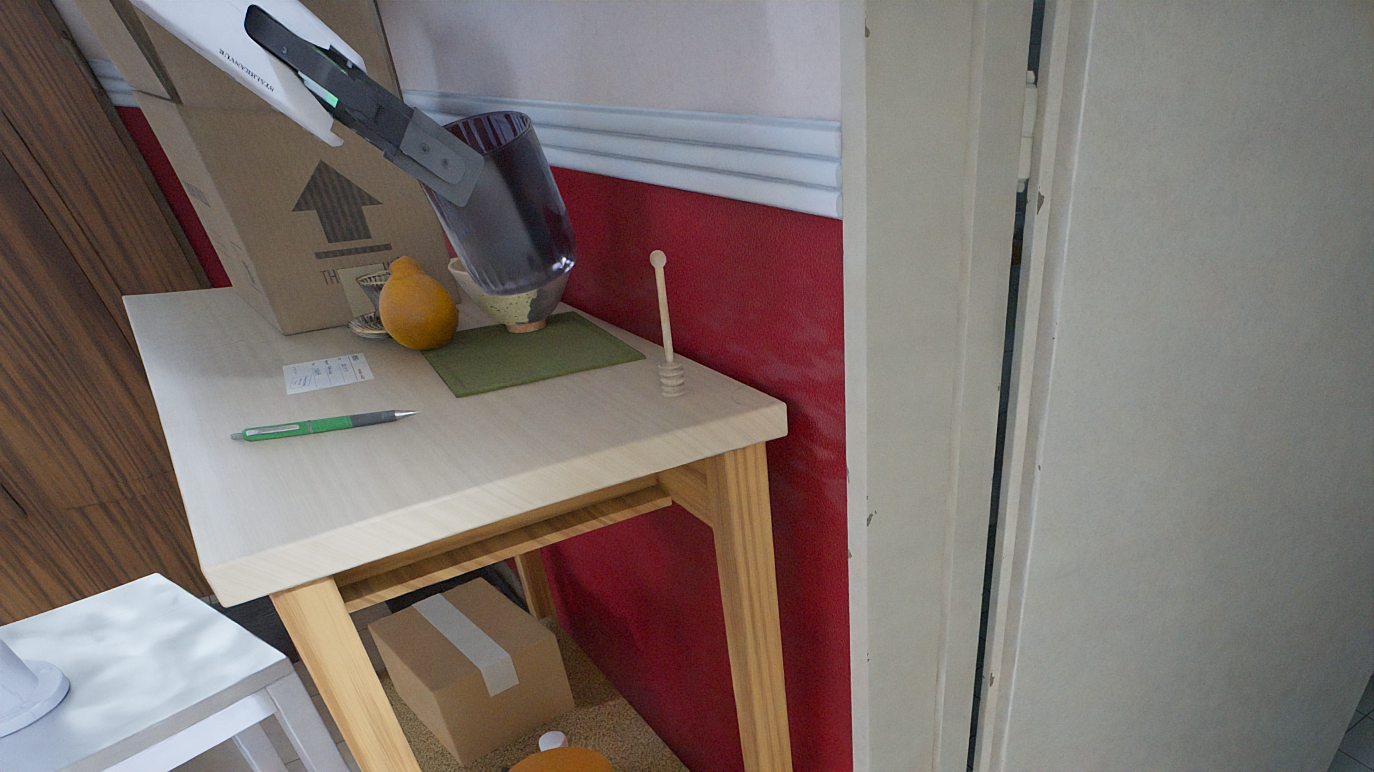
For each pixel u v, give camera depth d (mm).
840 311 584
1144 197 601
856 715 810
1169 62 545
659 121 635
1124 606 889
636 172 695
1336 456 919
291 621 515
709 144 605
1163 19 525
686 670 1165
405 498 520
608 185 767
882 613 730
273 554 471
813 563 768
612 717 1300
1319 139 644
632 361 736
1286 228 684
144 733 624
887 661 769
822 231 561
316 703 1601
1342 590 1107
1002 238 589
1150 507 816
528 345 773
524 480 551
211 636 724
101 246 1495
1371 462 961
